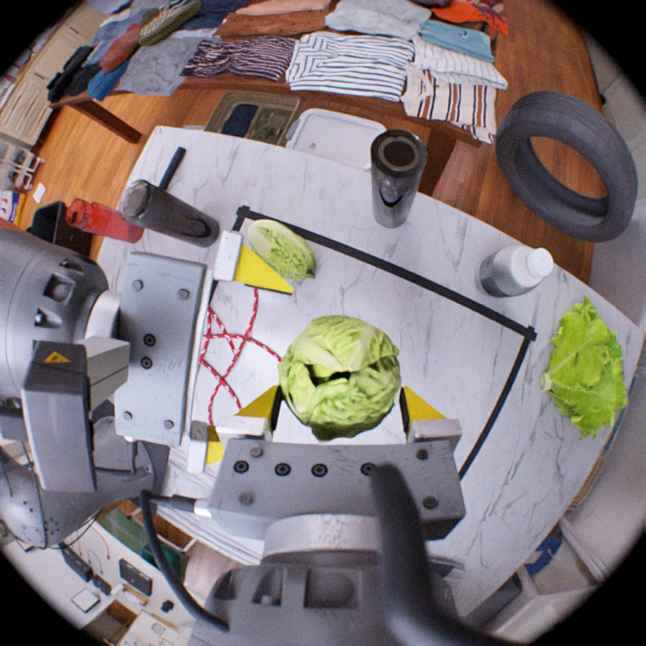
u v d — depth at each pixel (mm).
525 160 1165
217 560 1546
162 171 699
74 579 758
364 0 580
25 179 1950
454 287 582
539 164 1131
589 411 402
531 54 1145
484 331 571
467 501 572
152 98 1614
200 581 1585
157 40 678
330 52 608
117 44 680
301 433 638
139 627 684
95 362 112
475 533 564
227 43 670
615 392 353
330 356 164
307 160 632
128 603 828
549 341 542
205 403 677
